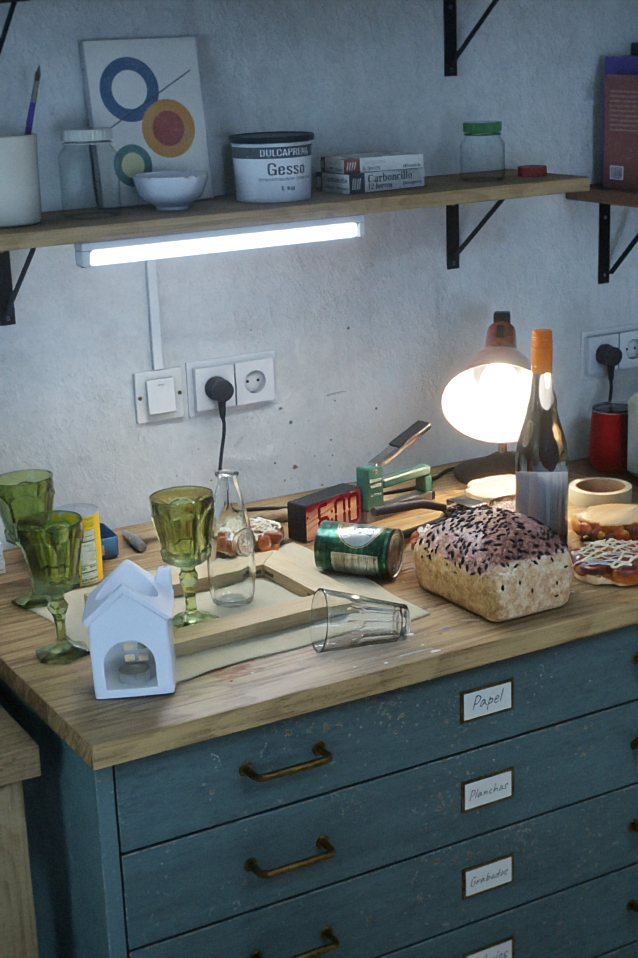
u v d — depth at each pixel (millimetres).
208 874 1891
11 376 2365
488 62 2661
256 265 2528
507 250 2767
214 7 2395
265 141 2303
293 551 2350
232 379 2538
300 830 1945
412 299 2691
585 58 2759
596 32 2758
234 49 2427
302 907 1974
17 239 2095
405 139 2614
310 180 2370
